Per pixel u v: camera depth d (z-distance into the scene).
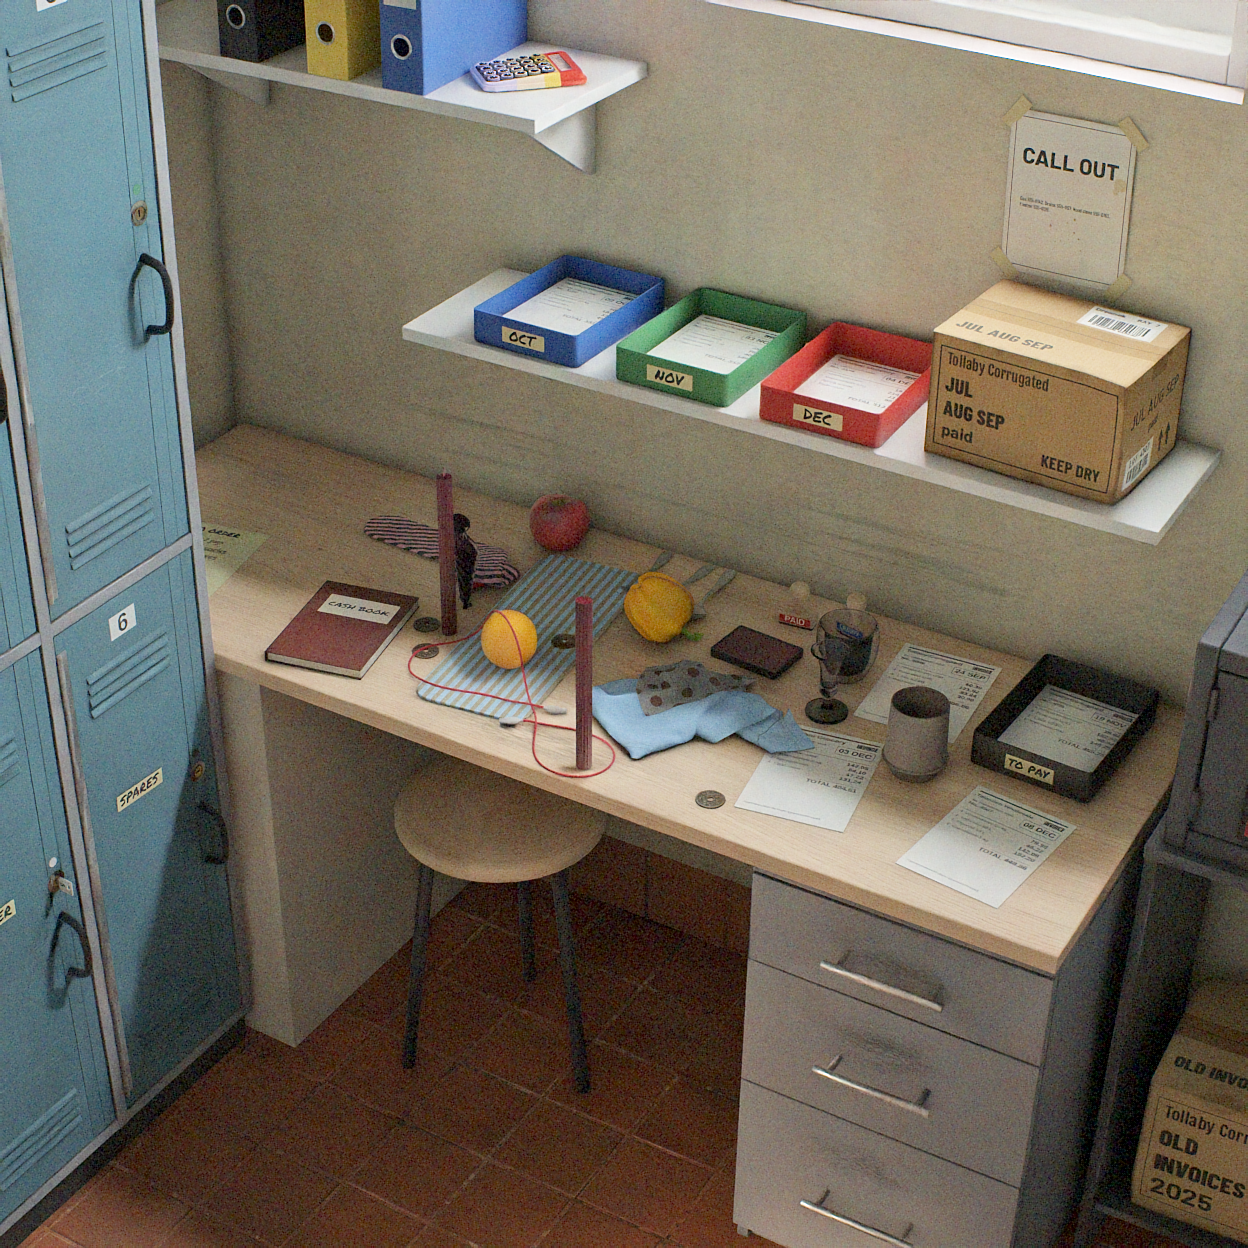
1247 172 2.679
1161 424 2.794
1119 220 2.792
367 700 3.064
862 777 2.923
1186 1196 3.056
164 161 2.769
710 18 2.969
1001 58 2.779
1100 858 2.781
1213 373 2.826
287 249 3.556
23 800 2.881
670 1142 3.378
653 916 3.822
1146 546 2.994
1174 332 2.768
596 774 2.919
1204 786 2.707
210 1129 3.381
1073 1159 3.120
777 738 2.984
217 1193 3.266
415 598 3.265
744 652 3.159
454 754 2.998
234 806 3.333
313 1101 3.439
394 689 3.088
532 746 2.971
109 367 2.795
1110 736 2.997
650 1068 3.517
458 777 3.353
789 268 3.088
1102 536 3.023
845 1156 2.994
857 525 3.228
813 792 2.893
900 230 2.969
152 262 2.778
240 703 3.215
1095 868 2.764
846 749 2.977
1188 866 2.752
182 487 2.997
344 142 3.394
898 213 2.959
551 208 3.251
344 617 3.217
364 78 2.977
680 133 3.077
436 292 3.437
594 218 3.219
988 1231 2.919
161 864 3.195
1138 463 2.754
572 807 3.293
